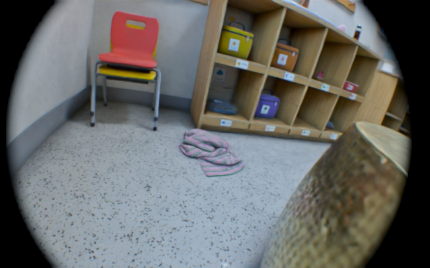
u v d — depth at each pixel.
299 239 0.215
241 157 0.905
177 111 1.334
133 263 0.360
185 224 0.486
